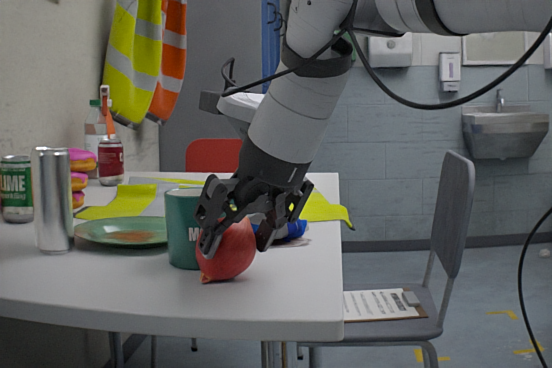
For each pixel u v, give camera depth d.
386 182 3.664
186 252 0.728
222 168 2.111
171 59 2.334
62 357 1.483
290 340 0.559
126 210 1.123
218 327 0.562
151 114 2.241
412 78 3.678
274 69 3.140
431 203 3.647
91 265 0.731
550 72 3.640
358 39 3.701
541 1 0.396
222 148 2.124
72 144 1.692
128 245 0.816
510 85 3.649
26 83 1.416
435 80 3.672
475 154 3.459
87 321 0.568
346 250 3.652
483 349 2.053
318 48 0.576
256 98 0.680
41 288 0.618
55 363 1.434
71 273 0.688
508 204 3.624
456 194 1.294
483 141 3.339
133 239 0.868
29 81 1.433
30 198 0.969
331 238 0.912
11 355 1.212
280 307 0.595
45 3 1.524
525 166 3.628
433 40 3.680
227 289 0.656
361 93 3.689
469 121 3.436
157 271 0.720
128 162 2.190
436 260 3.386
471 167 1.217
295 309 0.589
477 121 3.294
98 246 0.835
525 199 3.620
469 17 0.461
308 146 0.620
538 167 3.623
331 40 0.563
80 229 0.869
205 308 0.588
